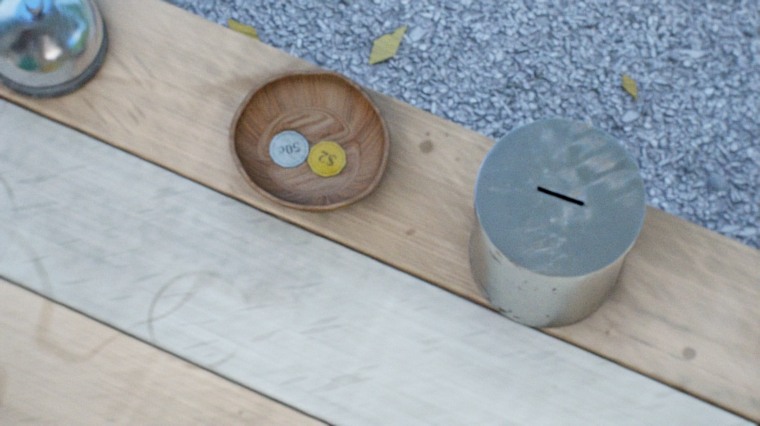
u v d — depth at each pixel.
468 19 2.481
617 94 2.445
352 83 1.365
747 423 1.313
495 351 1.330
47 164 1.377
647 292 1.347
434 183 1.375
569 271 1.232
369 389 1.319
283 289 1.344
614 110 2.436
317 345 1.330
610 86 2.449
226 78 1.403
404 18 2.481
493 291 1.315
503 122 2.429
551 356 1.329
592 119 2.431
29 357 1.325
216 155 1.381
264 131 1.375
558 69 2.457
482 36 2.472
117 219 1.362
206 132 1.388
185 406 1.313
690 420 1.313
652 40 2.473
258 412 1.312
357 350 1.329
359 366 1.325
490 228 1.242
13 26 1.362
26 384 1.317
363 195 1.337
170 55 1.410
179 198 1.369
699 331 1.337
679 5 2.492
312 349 1.329
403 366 1.325
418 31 2.474
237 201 1.369
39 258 1.351
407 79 2.449
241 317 1.337
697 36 2.476
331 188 1.362
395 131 1.390
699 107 2.439
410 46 2.466
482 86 2.447
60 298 1.341
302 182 1.365
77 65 1.374
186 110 1.394
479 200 1.249
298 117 1.382
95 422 1.308
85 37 1.372
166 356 1.326
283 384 1.319
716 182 2.397
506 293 1.300
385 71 2.453
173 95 1.398
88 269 1.348
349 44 2.466
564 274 1.231
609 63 2.460
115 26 1.418
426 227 1.363
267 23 2.476
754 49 2.470
